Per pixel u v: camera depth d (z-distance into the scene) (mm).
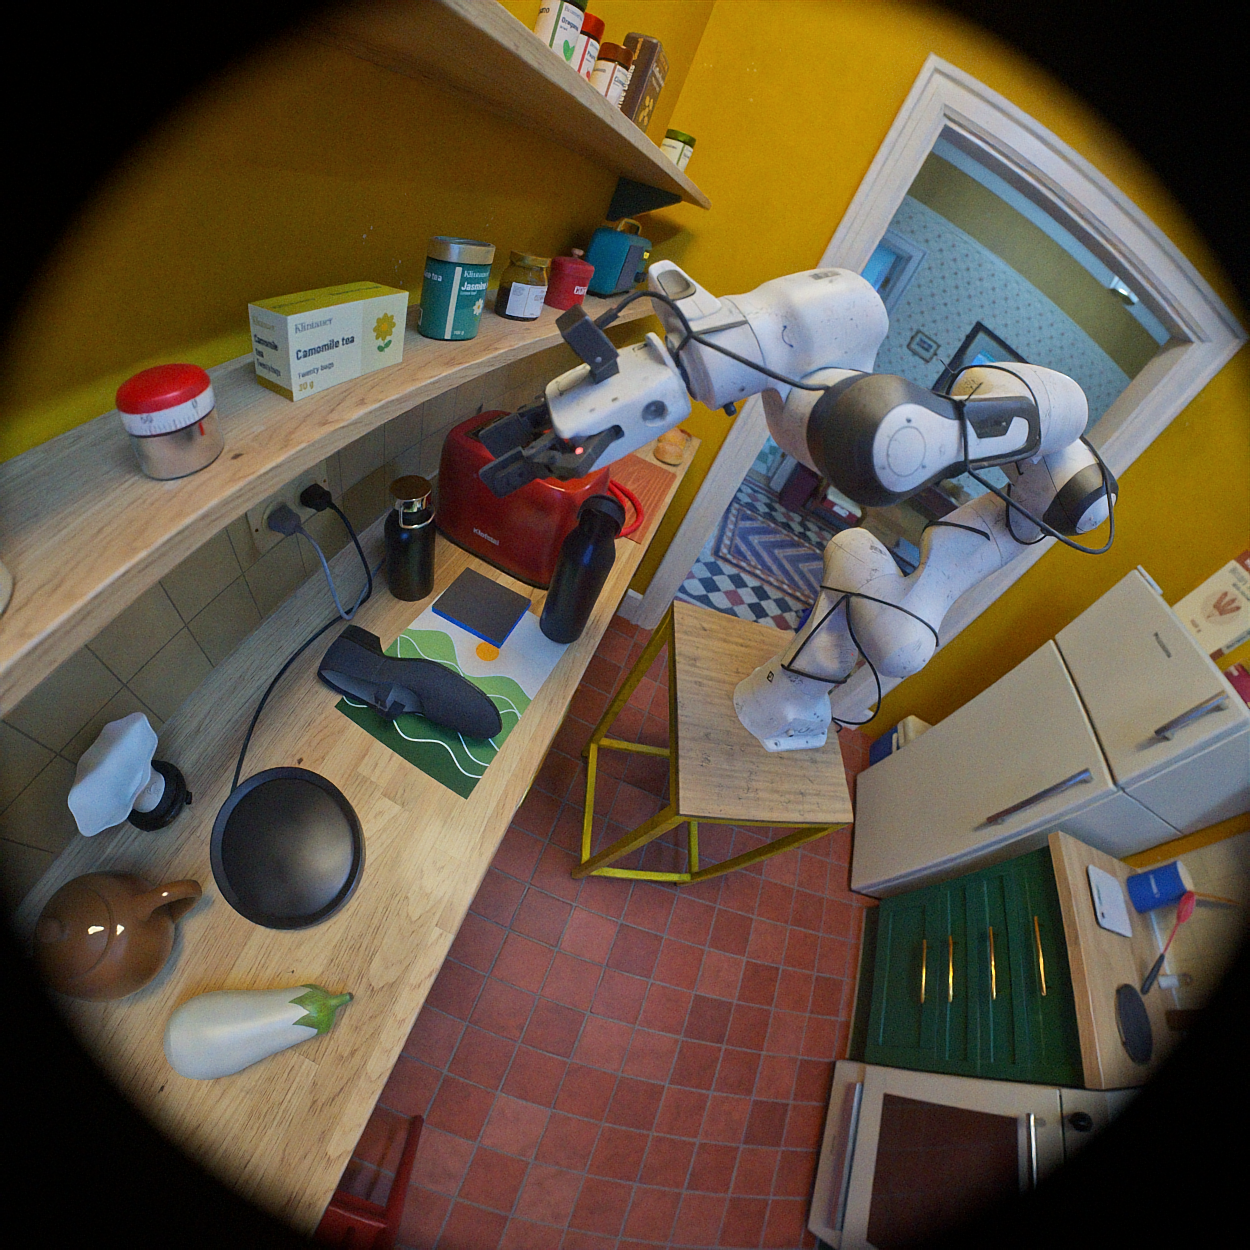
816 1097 928
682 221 927
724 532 2728
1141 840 773
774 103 643
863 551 604
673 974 1136
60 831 239
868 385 248
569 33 220
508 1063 836
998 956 785
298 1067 239
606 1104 822
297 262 298
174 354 236
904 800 1438
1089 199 509
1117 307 1540
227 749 397
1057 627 1311
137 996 209
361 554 543
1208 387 614
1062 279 1612
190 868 304
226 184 189
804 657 688
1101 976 537
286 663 489
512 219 559
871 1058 908
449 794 481
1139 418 759
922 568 530
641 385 299
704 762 737
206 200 184
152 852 292
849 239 819
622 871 1196
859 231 793
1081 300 1630
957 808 1166
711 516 1541
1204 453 712
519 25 155
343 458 540
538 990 1000
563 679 637
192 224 187
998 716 1171
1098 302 1584
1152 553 968
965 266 1839
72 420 179
